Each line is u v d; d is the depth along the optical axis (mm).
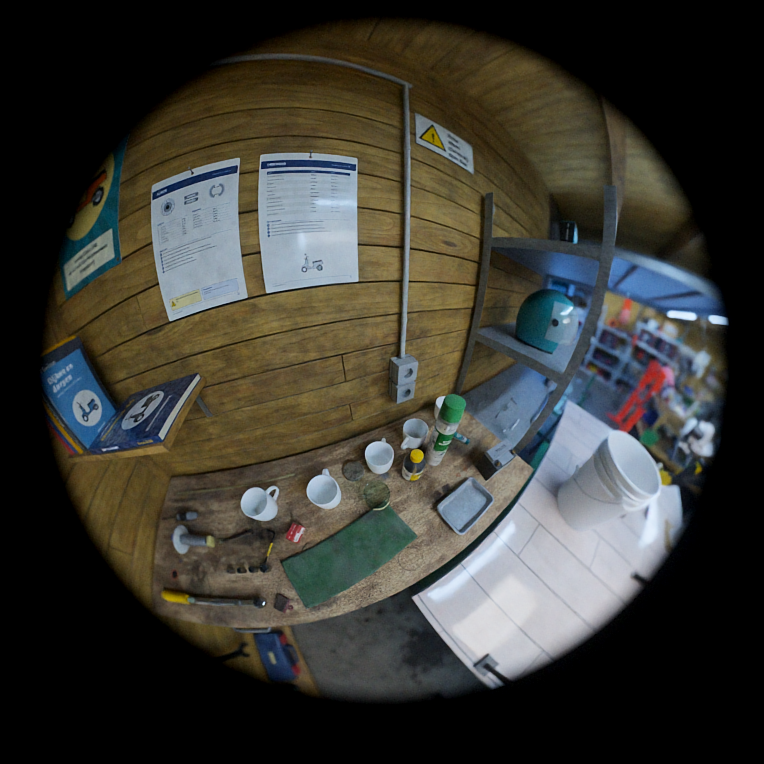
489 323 744
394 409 679
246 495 300
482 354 836
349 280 368
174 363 231
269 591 125
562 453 551
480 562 271
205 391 300
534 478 493
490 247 459
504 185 403
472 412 762
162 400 171
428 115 184
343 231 307
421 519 347
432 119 195
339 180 240
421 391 709
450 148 266
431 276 474
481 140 265
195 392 239
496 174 364
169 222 108
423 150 257
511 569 213
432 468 493
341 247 323
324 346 424
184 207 114
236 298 264
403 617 292
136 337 146
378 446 522
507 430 638
